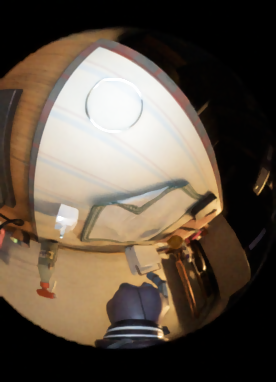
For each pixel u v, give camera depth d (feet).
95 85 0.202
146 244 1.325
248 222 4.971
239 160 4.207
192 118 0.314
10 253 0.562
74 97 0.219
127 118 0.300
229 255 1.855
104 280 1.133
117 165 0.420
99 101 0.247
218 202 0.990
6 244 0.590
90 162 0.389
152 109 0.285
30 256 0.765
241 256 1.295
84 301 0.709
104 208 0.577
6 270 0.342
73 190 0.465
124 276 1.349
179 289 1.488
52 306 0.406
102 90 0.222
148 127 0.331
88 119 0.281
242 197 4.138
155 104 0.272
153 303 0.191
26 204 0.503
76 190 0.469
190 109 0.286
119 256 1.646
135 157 0.409
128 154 0.395
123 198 0.561
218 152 3.524
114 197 0.544
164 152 0.411
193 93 1.803
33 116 0.230
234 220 6.984
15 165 0.327
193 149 0.416
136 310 0.166
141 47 0.764
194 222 1.181
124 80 0.202
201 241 3.317
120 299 0.229
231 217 7.545
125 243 1.106
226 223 2.626
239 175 4.617
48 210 0.529
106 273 1.250
